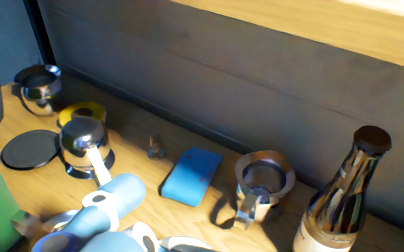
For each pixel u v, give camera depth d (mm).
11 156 558
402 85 392
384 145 279
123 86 713
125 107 687
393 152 446
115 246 89
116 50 658
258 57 482
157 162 573
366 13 147
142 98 700
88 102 647
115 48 656
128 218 487
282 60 463
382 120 429
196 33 522
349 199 326
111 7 598
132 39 614
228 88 548
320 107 470
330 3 153
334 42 162
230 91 549
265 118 539
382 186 485
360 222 347
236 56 503
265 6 171
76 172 540
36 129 629
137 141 611
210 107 597
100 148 518
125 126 642
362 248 460
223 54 515
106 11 611
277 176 499
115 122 650
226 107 574
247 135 584
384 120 428
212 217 492
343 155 493
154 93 666
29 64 905
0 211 399
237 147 616
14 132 621
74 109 629
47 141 588
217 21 487
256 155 484
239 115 568
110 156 569
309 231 368
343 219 337
